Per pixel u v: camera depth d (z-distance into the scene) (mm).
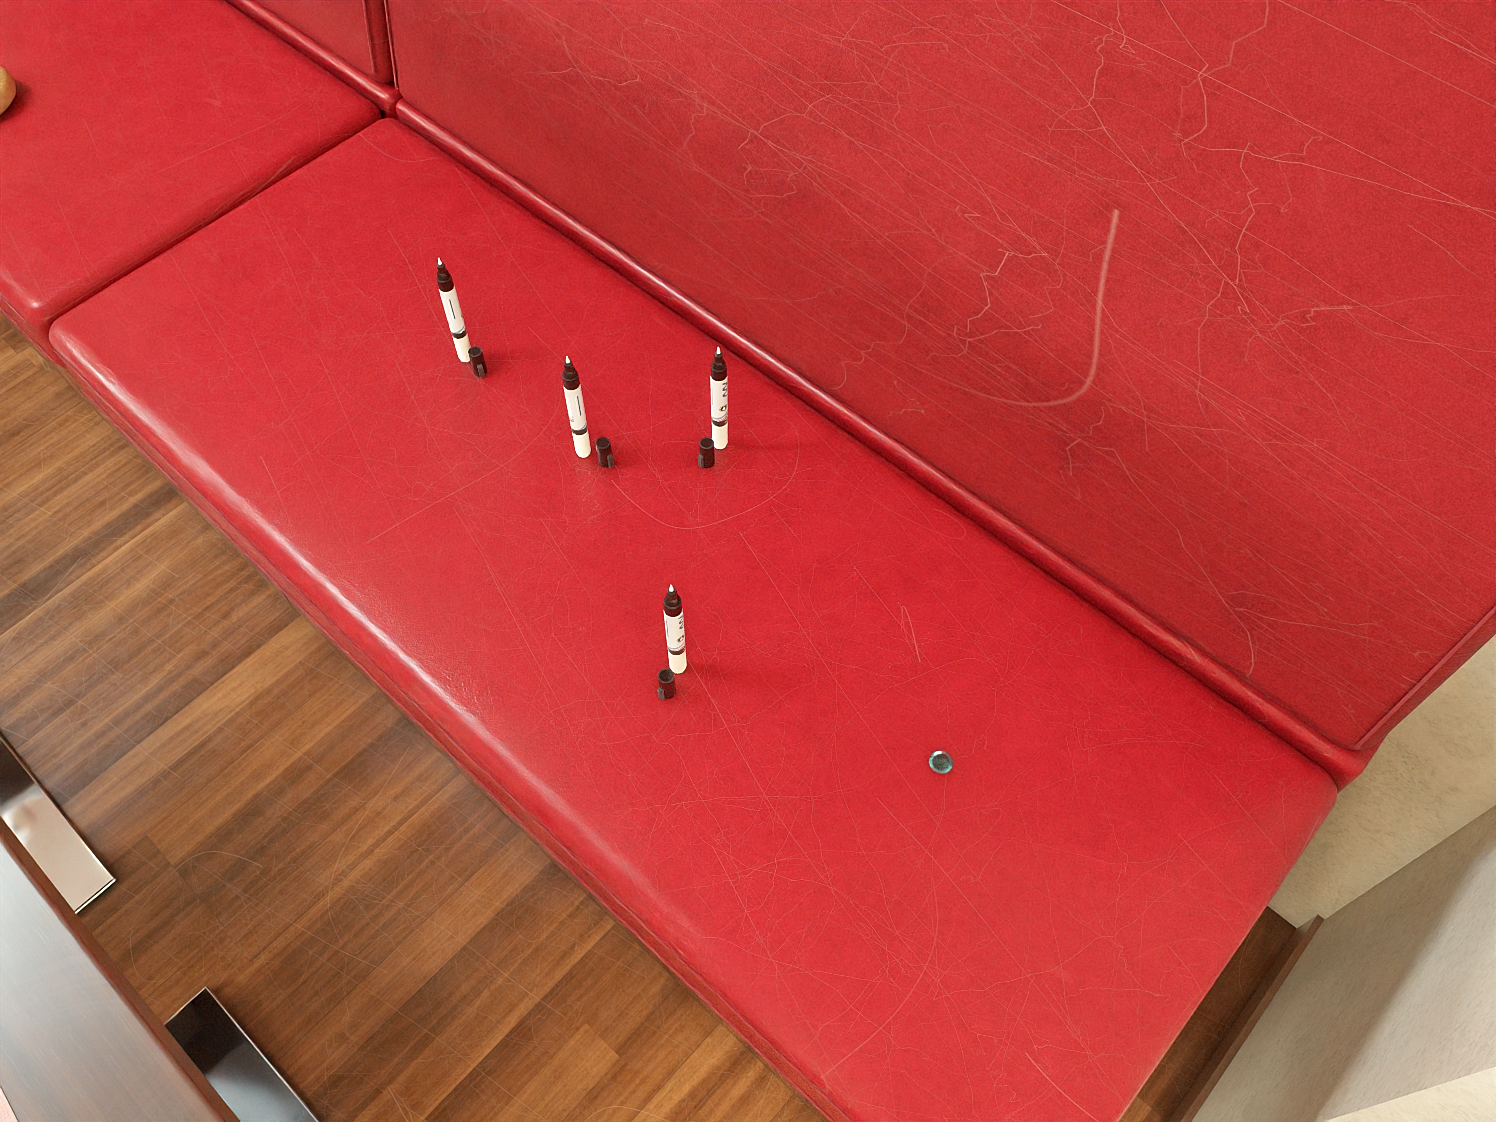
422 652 1051
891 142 955
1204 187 796
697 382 1212
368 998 1579
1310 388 826
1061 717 1024
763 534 1115
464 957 1609
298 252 1313
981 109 880
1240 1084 1357
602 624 1063
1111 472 994
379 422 1187
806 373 1197
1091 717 1024
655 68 1092
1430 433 785
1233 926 934
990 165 903
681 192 1166
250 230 1331
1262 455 884
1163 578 1022
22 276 1291
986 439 1073
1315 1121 1028
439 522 1120
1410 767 1267
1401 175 706
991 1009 898
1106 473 998
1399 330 760
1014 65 841
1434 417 777
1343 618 917
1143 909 939
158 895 1648
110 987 575
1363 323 774
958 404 1072
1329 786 996
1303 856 1515
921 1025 891
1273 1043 1354
